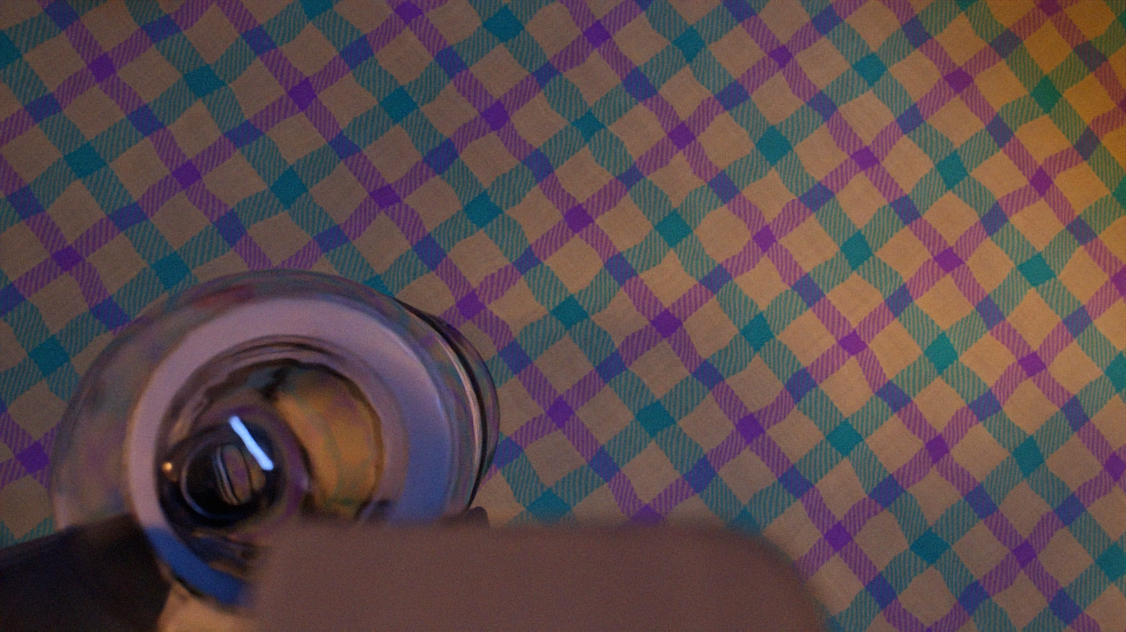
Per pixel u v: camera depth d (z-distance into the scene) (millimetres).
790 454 234
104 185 226
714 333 235
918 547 234
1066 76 252
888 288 241
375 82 234
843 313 239
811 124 244
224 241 227
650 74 241
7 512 215
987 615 234
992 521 236
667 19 243
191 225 226
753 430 233
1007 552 236
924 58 249
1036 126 249
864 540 233
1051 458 240
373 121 233
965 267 243
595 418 230
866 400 237
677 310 235
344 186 231
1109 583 237
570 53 240
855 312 239
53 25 229
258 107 231
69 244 223
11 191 223
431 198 232
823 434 235
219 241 227
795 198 241
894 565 233
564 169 236
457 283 231
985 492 237
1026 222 246
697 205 239
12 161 224
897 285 241
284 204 229
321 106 232
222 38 232
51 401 219
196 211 227
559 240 234
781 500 232
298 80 233
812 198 242
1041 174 248
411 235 231
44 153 225
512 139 236
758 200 240
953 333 241
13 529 215
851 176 243
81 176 225
